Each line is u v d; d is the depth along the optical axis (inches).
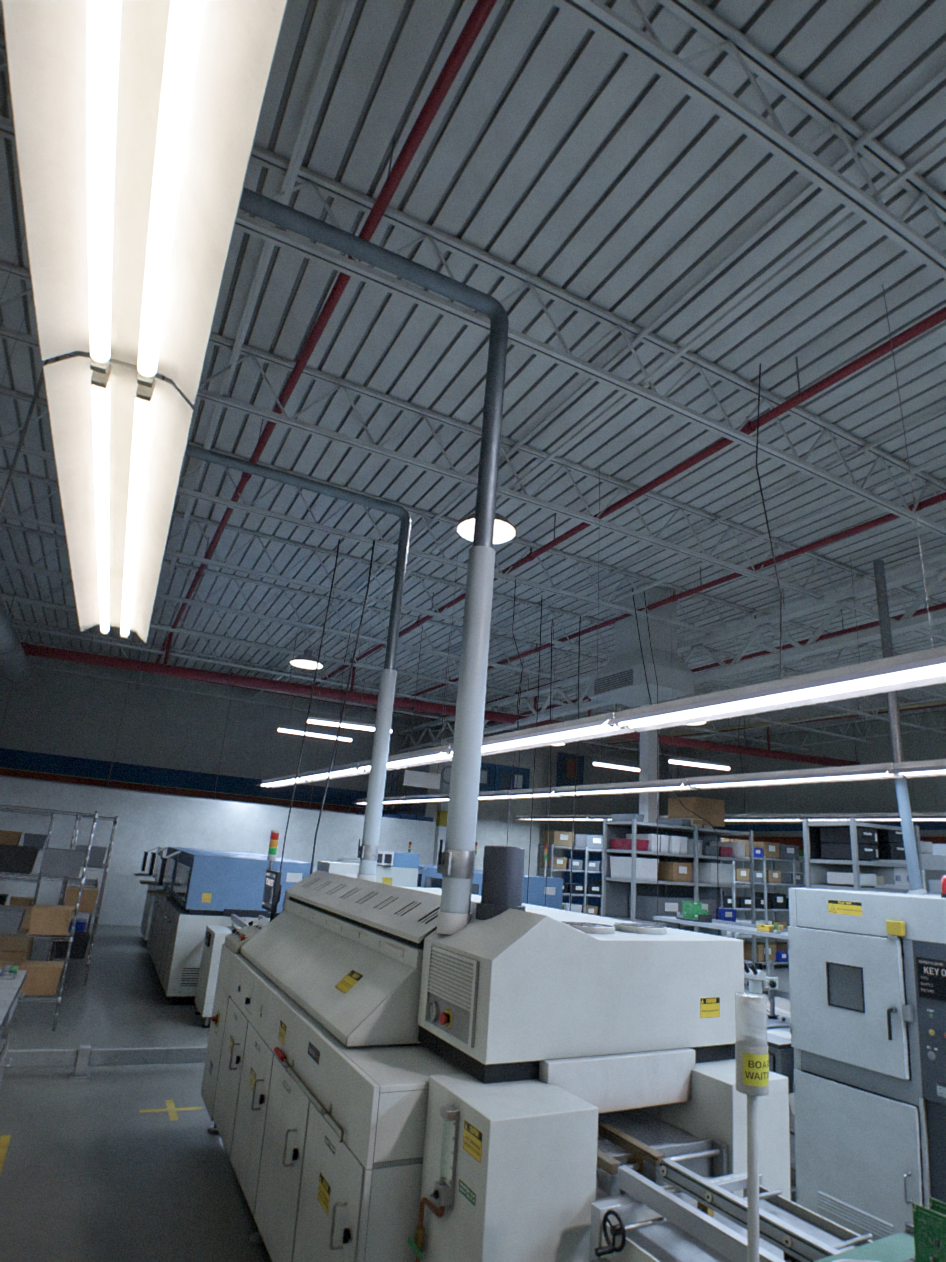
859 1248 57.39
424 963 103.20
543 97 141.82
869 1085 129.54
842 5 120.52
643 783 354.05
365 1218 78.26
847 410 232.00
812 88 135.21
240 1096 136.65
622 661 388.02
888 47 126.36
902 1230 117.57
